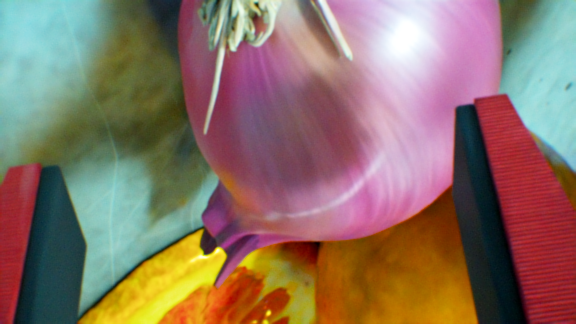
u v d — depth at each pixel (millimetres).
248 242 136
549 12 186
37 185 83
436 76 100
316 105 99
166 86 136
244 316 186
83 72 125
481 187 76
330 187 105
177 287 164
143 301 161
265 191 110
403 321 144
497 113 80
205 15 106
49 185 83
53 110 126
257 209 115
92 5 118
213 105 103
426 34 98
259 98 101
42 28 116
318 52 97
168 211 157
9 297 74
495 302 70
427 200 114
